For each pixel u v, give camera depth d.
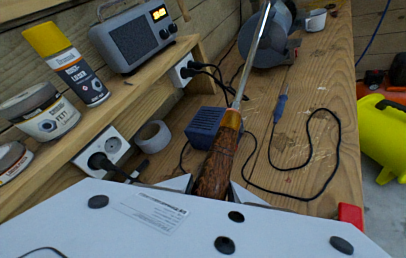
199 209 0.063
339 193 0.336
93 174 0.353
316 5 1.112
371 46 1.272
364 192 1.077
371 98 1.088
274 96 0.602
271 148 0.455
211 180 0.123
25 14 0.342
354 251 0.054
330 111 0.478
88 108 0.401
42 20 0.385
